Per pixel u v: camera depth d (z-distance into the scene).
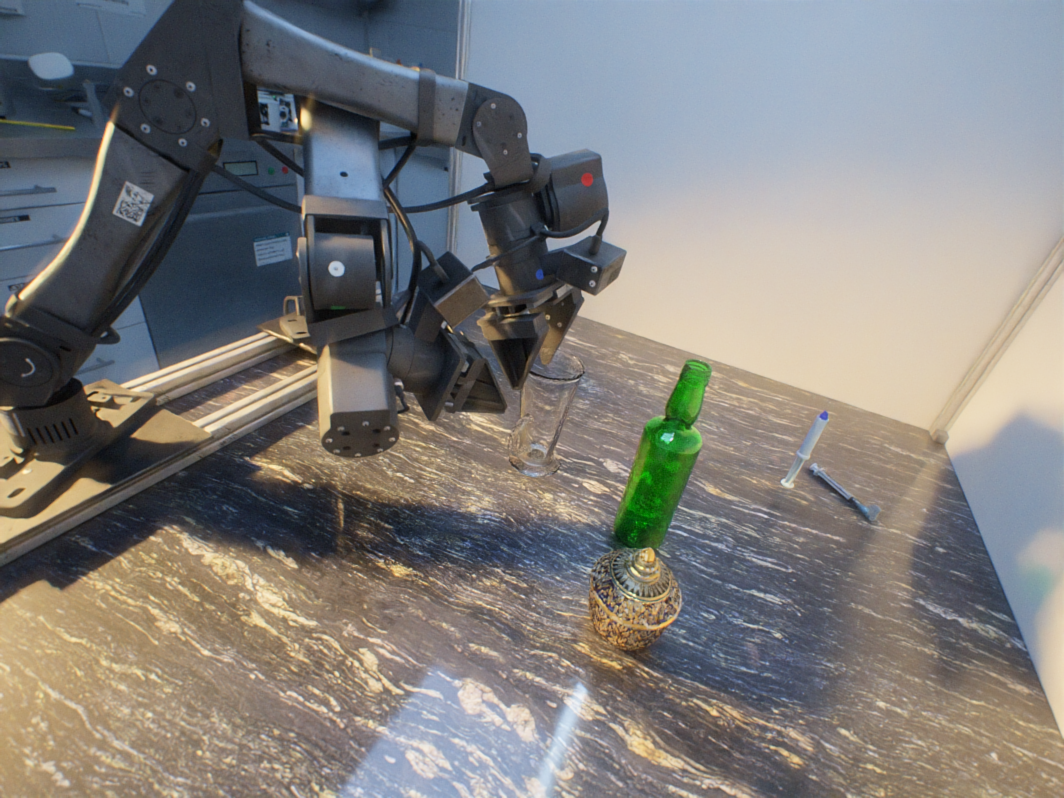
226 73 0.373
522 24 0.921
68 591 0.433
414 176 2.161
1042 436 0.642
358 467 0.614
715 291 0.975
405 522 0.553
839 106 0.779
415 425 0.700
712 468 0.722
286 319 0.804
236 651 0.413
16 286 1.267
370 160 0.422
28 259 1.269
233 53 0.368
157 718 0.365
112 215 0.404
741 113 0.836
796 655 0.488
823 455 0.795
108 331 0.488
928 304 0.838
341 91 0.407
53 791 0.323
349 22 2.457
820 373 0.957
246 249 1.771
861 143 0.786
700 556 0.577
